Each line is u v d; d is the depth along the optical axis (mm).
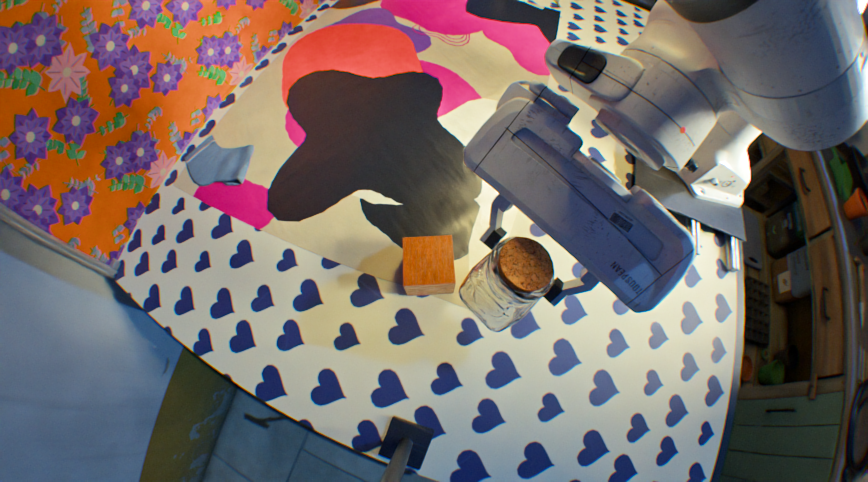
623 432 355
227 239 489
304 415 372
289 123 604
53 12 177
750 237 1221
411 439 354
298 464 1012
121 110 393
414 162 556
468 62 686
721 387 367
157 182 534
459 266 472
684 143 162
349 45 724
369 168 551
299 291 453
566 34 763
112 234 439
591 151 574
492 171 244
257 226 500
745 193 1373
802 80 70
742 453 639
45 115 236
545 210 229
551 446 355
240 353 406
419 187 533
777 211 1313
